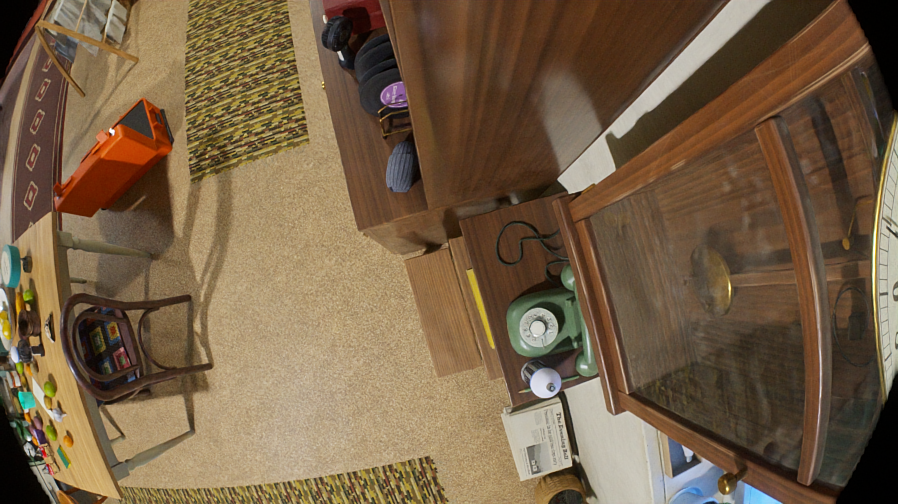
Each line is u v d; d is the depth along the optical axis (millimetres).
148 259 1722
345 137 966
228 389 1662
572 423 1585
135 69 1835
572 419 1570
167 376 1352
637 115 581
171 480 1602
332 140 1776
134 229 1737
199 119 1788
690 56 406
